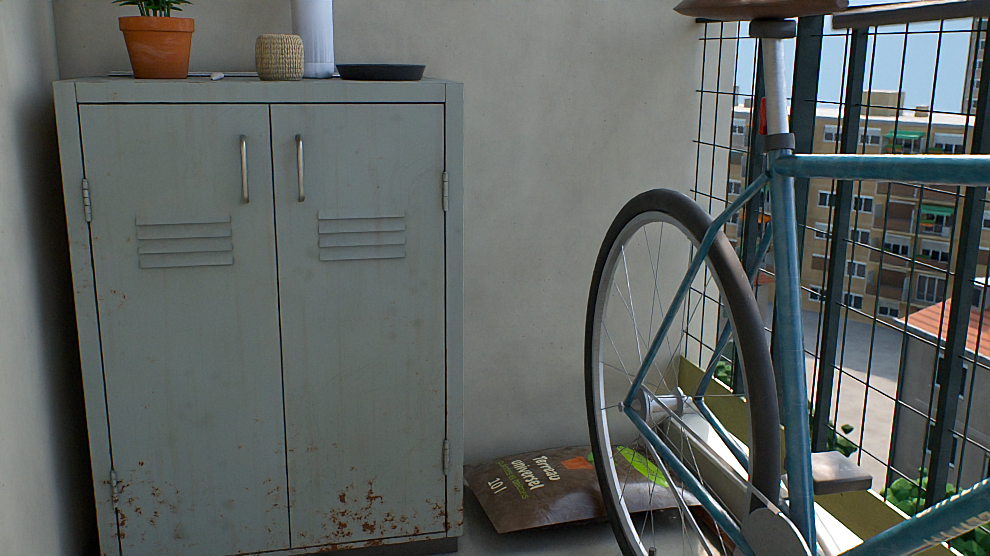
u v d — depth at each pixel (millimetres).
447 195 1495
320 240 1467
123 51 1668
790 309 1094
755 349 1175
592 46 1875
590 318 1771
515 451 2047
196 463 1504
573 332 2013
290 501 1559
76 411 1659
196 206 1411
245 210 1430
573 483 1794
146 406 1463
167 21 1456
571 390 2045
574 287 1989
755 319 1189
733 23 1936
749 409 1194
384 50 1778
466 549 1725
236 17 1700
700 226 1297
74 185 1362
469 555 1704
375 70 1523
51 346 1499
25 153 1396
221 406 1492
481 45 1820
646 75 1916
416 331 1542
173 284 1429
